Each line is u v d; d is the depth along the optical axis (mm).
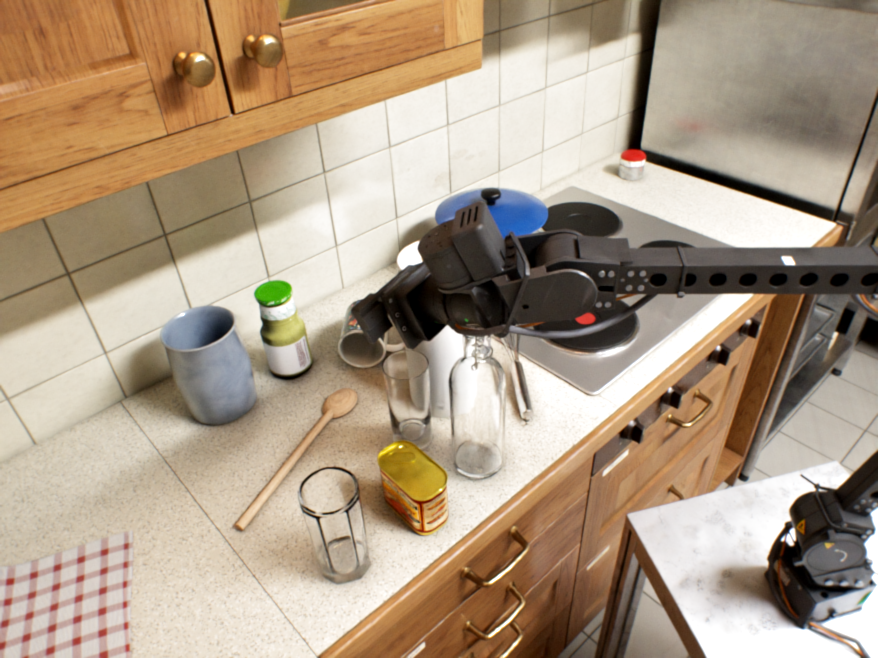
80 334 1010
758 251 607
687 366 1123
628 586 1111
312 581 818
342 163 1204
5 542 884
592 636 1665
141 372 1112
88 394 1063
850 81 1320
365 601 793
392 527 876
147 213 998
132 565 848
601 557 1384
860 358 2433
